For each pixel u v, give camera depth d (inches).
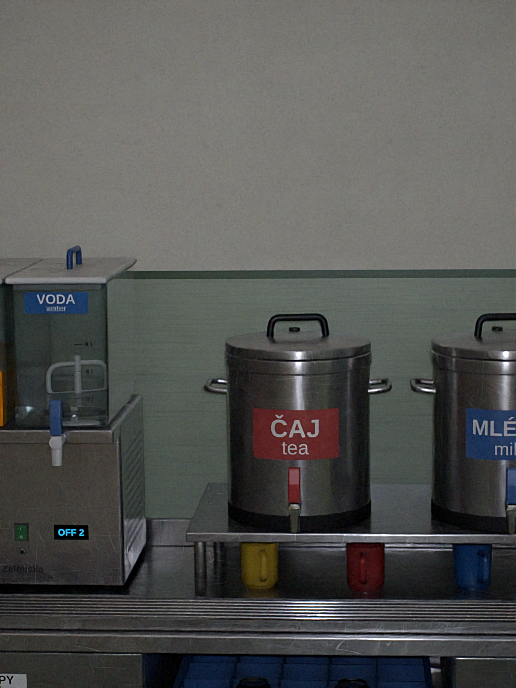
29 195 136.81
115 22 134.21
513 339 121.37
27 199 136.87
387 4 132.43
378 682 125.78
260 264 136.25
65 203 136.69
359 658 133.39
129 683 117.24
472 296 135.37
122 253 136.95
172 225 136.31
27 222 137.15
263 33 133.48
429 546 137.90
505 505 118.67
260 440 121.31
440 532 120.91
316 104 134.01
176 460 139.20
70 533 125.31
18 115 135.90
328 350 119.84
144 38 134.23
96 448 124.26
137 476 132.69
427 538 120.61
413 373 136.66
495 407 119.16
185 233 136.33
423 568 131.87
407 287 135.65
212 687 126.80
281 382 120.00
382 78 133.32
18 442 121.18
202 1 133.46
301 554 136.46
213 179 135.51
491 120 133.18
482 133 133.38
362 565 123.87
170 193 135.93
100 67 134.83
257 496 122.13
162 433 138.95
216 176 135.45
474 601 120.16
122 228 136.65
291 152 134.72
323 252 135.73
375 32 132.82
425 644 114.68
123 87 134.94
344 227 135.30
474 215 134.39
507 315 123.29
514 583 127.39
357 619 115.97
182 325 137.47
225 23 133.58
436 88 133.12
